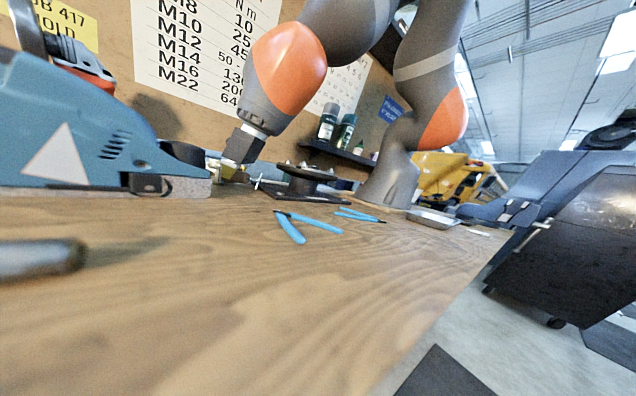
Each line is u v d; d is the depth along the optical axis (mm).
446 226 406
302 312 91
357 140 846
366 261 166
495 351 895
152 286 87
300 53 247
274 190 423
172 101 445
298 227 221
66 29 323
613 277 992
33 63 124
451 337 925
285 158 695
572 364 917
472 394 664
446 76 397
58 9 309
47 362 52
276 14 461
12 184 142
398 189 562
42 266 73
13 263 68
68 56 272
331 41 293
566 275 1117
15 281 72
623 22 2662
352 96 706
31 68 124
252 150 341
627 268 961
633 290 946
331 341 78
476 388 689
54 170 153
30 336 58
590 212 1065
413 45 359
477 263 229
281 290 103
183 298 84
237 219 203
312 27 285
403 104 882
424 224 438
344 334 83
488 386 710
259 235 173
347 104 713
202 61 435
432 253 231
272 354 68
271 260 133
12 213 122
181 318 74
